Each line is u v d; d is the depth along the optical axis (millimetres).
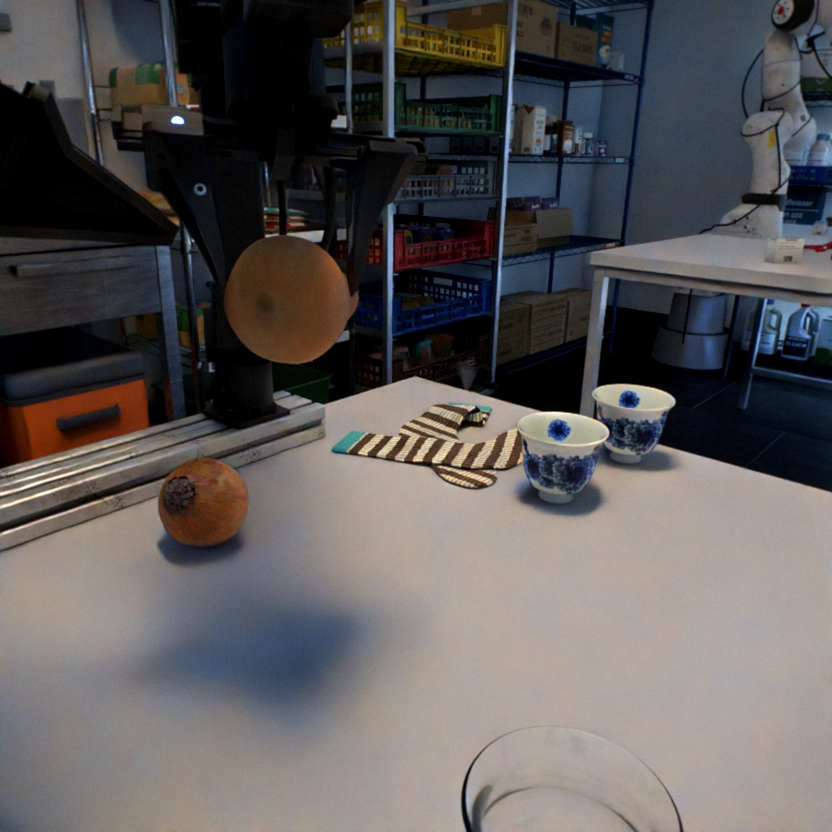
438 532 636
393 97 2172
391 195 431
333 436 848
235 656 475
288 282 352
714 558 602
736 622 519
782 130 2211
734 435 2933
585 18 3372
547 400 3315
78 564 577
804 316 3440
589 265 4526
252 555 594
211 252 363
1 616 511
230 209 684
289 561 586
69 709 427
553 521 659
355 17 2726
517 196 3813
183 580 558
